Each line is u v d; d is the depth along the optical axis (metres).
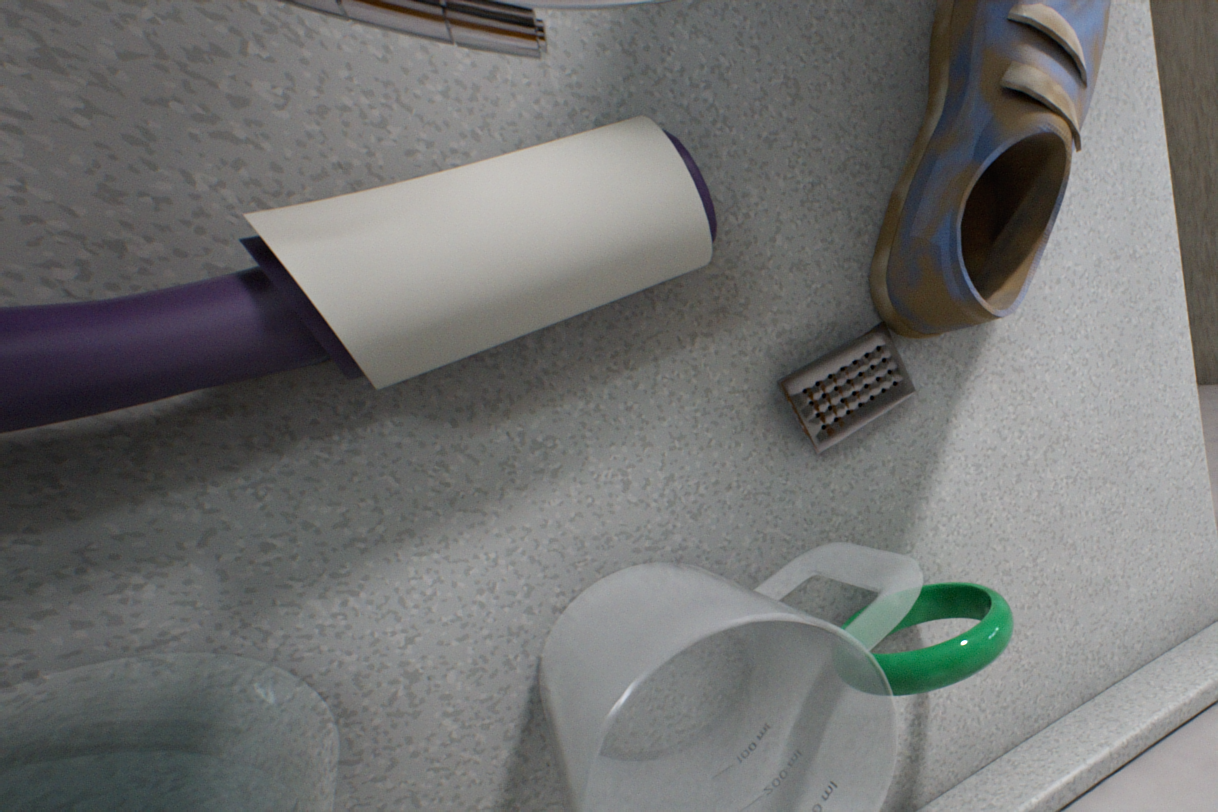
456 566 0.272
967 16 0.312
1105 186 0.394
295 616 0.253
